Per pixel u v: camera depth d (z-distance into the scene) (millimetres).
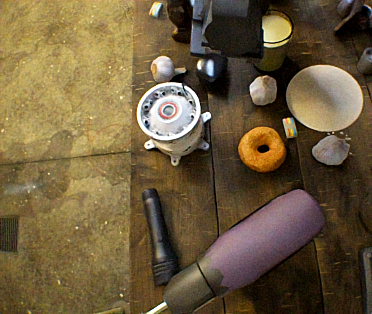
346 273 519
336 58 670
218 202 587
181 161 624
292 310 509
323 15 714
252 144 594
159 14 764
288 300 516
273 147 593
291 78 664
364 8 674
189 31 700
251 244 337
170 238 573
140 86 697
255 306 518
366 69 634
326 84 648
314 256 537
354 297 502
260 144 602
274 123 632
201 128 612
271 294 522
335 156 553
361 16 655
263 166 578
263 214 355
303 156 601
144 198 576
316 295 513
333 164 565
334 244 539
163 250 531
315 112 629
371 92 634
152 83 696
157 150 638
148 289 545
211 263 341
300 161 599
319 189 576
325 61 670
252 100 656
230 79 680
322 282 519
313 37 695
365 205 556
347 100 631
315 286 519
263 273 344
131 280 554
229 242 345
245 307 519
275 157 579
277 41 584
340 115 621
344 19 654
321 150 562
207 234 568
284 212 347
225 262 336
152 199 573
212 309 523
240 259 333
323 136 611
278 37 587
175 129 556
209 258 345
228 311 520
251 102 655
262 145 618
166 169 621
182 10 633
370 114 617
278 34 589
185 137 552
